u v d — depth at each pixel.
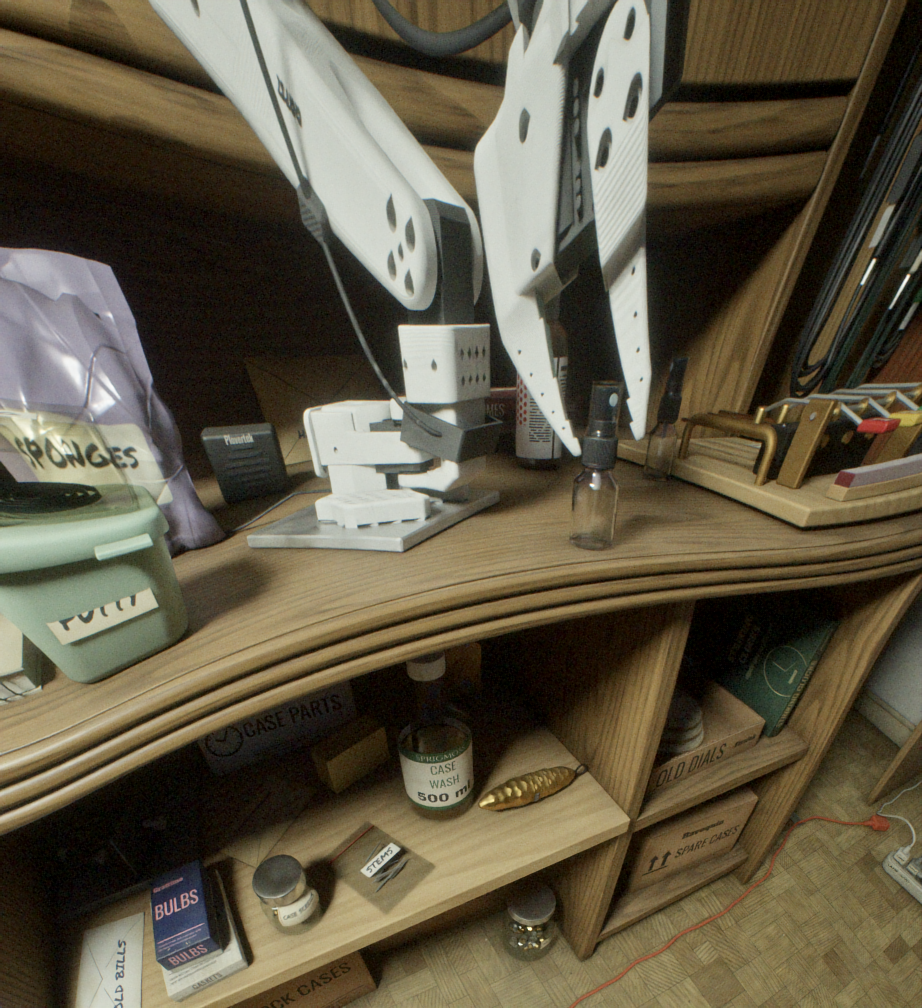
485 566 0.261
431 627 0.253
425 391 0.223
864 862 0.987
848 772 1.150
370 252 0.193
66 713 0.201
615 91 0.154
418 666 0.407
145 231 0.401
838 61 0.377
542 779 0.542
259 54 0.172
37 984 0.406
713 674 0.714
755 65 0.354
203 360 0.448
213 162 0.277
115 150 0.289
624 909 0.840
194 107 0.264
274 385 0.469
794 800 0.747
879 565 0.372
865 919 0.906
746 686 0.669
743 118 0.365
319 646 0.233
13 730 0.196
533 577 0.256
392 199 0.183
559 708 0.588
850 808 1.077
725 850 0.887
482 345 0.222
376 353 0.497
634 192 0.163
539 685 0.606
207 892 0.454
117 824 0.451
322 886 0.506
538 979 0.855
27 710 0.205
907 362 0.530
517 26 0.164
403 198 0.180
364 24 0.273
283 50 0.178
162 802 0.562
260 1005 0.685
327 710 0.592
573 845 0.534
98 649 0.200
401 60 0.411
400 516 0.285
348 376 0.490
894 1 0.374
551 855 0.528
